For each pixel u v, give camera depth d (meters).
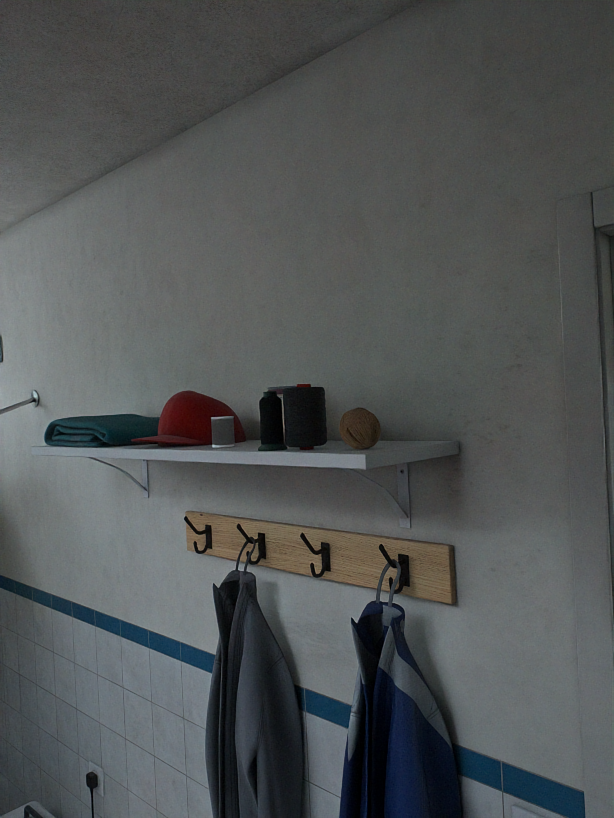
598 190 0.918
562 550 0.979
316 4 1.115
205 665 1.602
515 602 1.034
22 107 1.434
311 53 1.270
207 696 1.601
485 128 1.044
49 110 1.454
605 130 0.917
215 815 1.399
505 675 1.050
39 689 2.275
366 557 1.219
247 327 1.458
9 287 2.348
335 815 1.316
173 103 1.449
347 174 1.244
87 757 2.044
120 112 1.480
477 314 1.064
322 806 1.340
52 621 2.186
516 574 1.031
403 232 1.159
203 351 1.572
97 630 1.974
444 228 1.101
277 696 1.356
